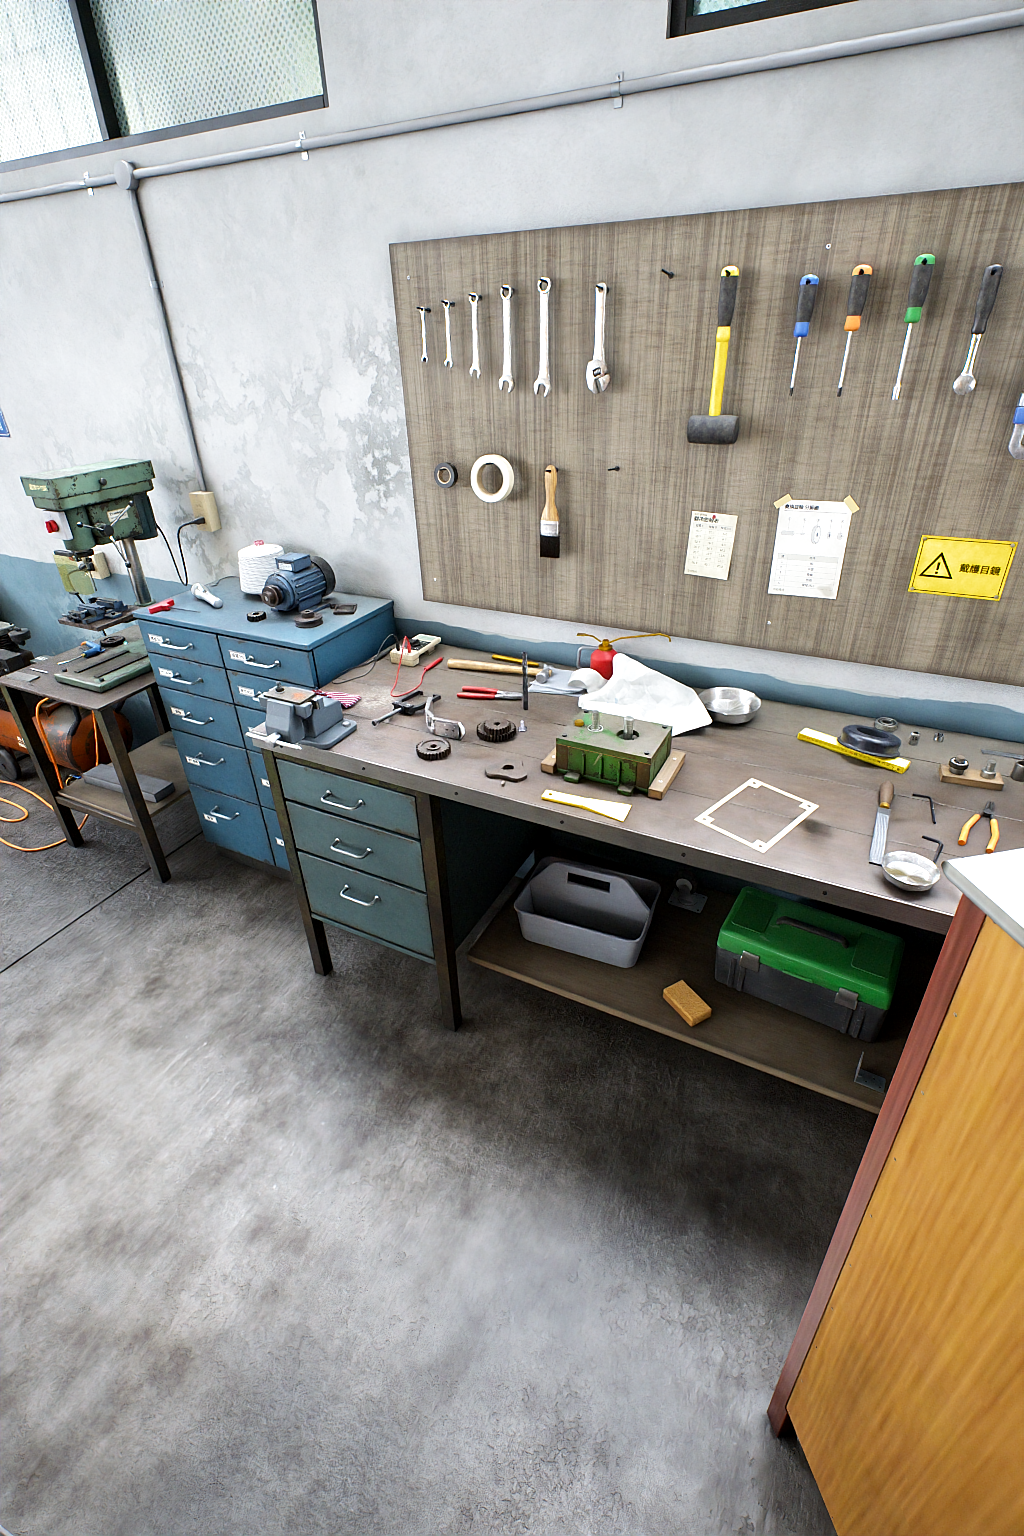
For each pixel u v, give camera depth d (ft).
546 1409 4.364
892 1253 2.851
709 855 4.405
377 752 5.557
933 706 5.550
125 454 8.293
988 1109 2.248
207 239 6.524
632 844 4.642
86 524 7.466
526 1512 3.989
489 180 5.253
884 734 5.269
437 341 5.885
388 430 6.591
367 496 7.035
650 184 4.823
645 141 4.727
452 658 7.081
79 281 7.420
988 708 5.378
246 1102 6.177
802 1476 4.075
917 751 5.300
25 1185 5.632
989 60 3.879
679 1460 4.149
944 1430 2.667
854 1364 3.249
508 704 6.182
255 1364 4.604
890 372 4.621
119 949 7.778
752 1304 4.791
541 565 6.404
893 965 5.510
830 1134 5.763
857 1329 3.185
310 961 7.536
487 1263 5.054
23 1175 5.701
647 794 4.941
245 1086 6.309
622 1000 6.048
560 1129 5.875
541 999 7.011
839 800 4.803
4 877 8.896
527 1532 3.923
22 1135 5.989
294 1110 6.098
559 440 5.806
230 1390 4.494
